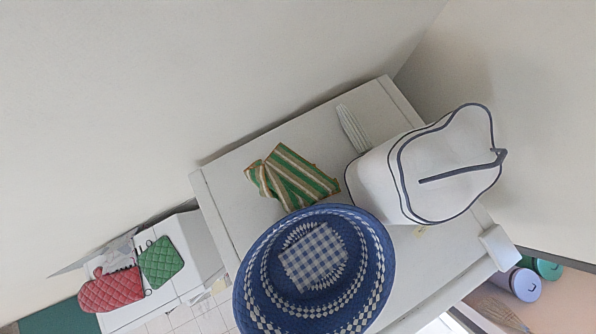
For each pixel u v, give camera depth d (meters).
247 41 0.213
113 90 0.178
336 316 0.283
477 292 1.800
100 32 0.132
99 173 0.277
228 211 0.386
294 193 0.361
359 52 0.360
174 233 0.585
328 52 0.312
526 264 1.565
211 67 0.220
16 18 0.100
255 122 0.408
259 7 0.183
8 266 0.372
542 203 0.362
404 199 0.251
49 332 1.171
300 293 0.342
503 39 0.295
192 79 0.221
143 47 0.159
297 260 0.349
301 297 0.340
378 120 0.433
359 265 0.337
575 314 1.163
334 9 0.233
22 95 0.136
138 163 0.312
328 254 0.352
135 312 0.526
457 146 0.246
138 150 0.282
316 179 0.392
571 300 1.252
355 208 0.279
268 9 0.190
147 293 0.540
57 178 0.236
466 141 0.243
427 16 0.357
